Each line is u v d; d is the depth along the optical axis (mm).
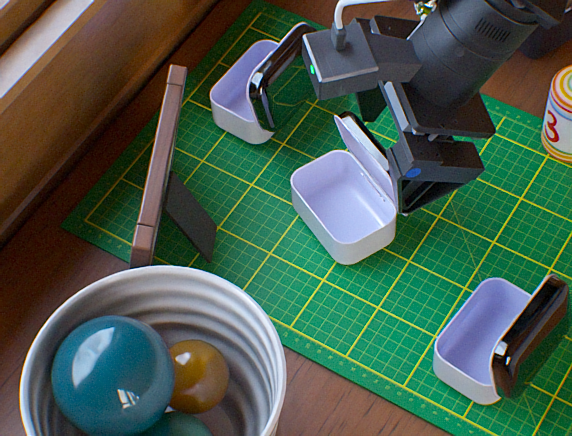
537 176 1037
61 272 1006
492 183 1035
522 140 1059
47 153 1033
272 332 833
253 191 1040
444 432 913
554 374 933
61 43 919
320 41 839
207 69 1119
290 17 1151
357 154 1023
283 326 966
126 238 1018
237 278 992
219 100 1082
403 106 863
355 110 1085
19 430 928
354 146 1023
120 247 1014
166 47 1135
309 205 1029
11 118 900
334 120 1080
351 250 971
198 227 986
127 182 1051
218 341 906
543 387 927
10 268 1010
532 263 989
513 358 851
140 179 1052
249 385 897
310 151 1062
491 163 1047
